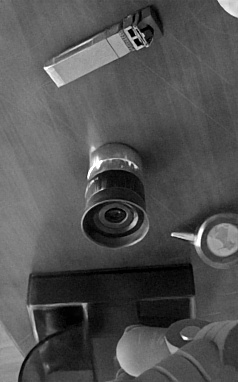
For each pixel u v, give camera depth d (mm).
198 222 496
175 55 412
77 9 393
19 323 564
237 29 402
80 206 486
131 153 449
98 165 442
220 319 563
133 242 435
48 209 488
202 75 421
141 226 433
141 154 458
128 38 394
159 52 411
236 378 225
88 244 509
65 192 478
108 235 438
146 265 523
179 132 447
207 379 223
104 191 422
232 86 426
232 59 414
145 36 395
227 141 452
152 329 292
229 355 226
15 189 476
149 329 292
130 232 437
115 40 394
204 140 451
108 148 448
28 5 392
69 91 427
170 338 284
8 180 471
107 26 400
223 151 457
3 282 534
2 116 438
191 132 447
